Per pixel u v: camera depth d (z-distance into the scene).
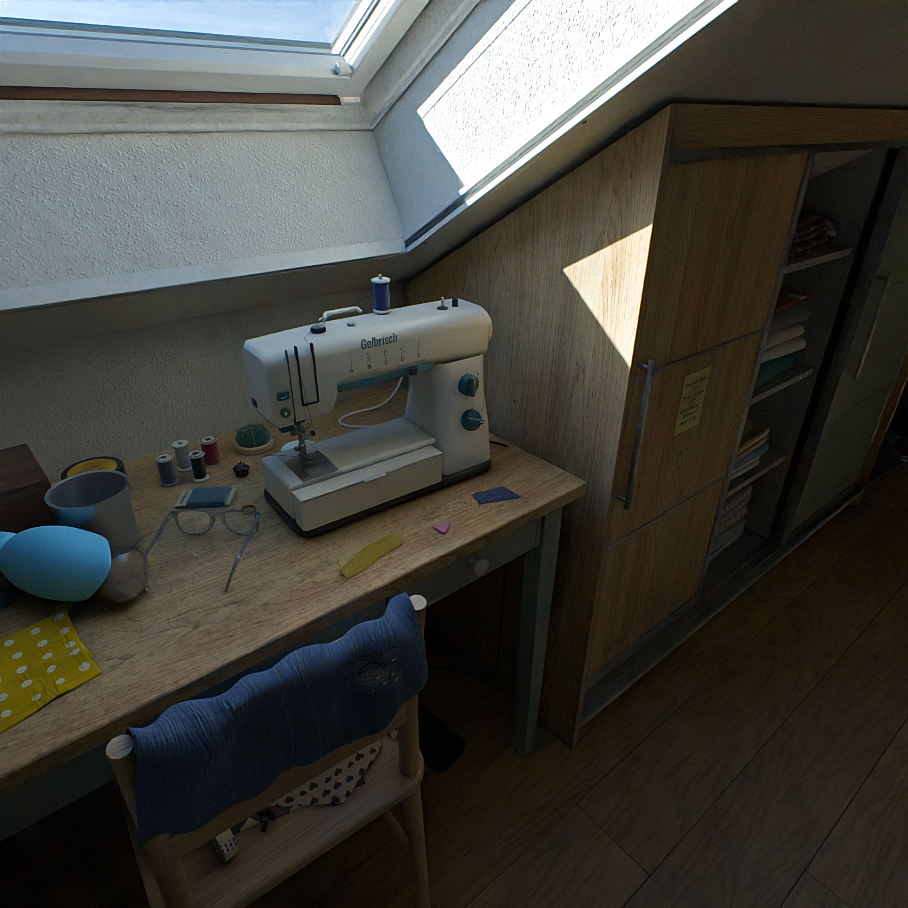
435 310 1.020
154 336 1.138
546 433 1.215
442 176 1.089
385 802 0.903
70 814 1.340
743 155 1.000
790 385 1.886
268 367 0.848
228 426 1.300
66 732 0.656
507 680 1.611
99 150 0.927
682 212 1.029
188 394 1.220
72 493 0.926
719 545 1.960
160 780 0.598
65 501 0.917
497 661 1.560
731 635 1.815
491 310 1.229
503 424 1.308
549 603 1.250
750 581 1.904
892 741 1.509
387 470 0.990
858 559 2.131
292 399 0.884
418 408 1.101
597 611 1.284
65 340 1.044
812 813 1.351
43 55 0.822
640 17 0.740
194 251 0.989
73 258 0.893
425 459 1.027
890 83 1.126
